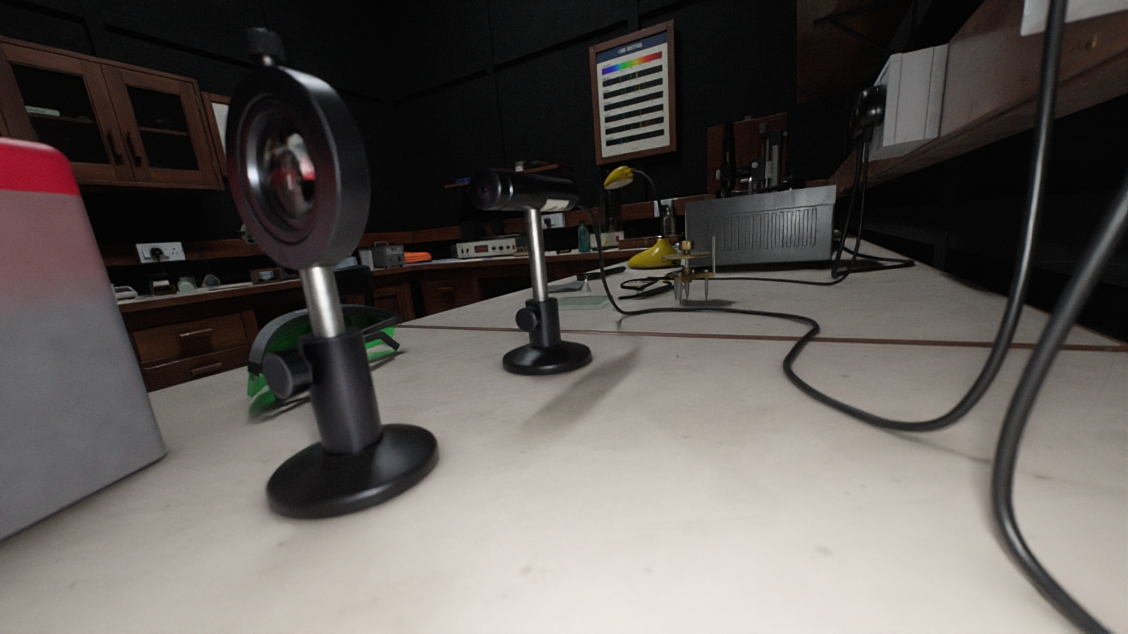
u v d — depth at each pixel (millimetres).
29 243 176
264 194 170
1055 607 99
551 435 208
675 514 142
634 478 165
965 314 354
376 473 168
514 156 2994
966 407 156
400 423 219
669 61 2335
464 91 3059
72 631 118
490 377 306
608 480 166
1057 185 393
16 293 171
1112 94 272
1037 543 117
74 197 192
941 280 515
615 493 157
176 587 131
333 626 112
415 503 162
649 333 393
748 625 101
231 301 1931
